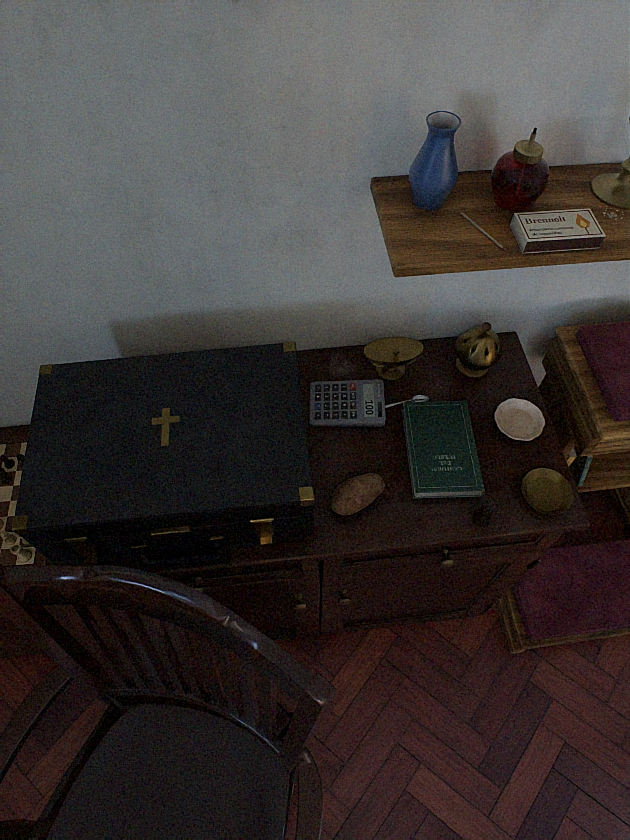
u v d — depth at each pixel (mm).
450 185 783
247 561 961
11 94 708
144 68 702
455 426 1068
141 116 754
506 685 1581
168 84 723
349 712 1550
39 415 917
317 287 1061
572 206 832
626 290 1159
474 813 1420
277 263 1001
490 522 995
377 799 1440
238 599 1210
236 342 1167
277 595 1216
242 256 979
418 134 821
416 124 807
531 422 1093
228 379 952
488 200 839
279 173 851
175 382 950
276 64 717
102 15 646
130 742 1153
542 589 1557
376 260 1020
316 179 867
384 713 1548
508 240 792
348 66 728
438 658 1622
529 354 1314
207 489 846
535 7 688
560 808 1422
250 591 1138
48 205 851
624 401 1024
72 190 834
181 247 947
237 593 1141
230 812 1090
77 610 832
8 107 721
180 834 1069
